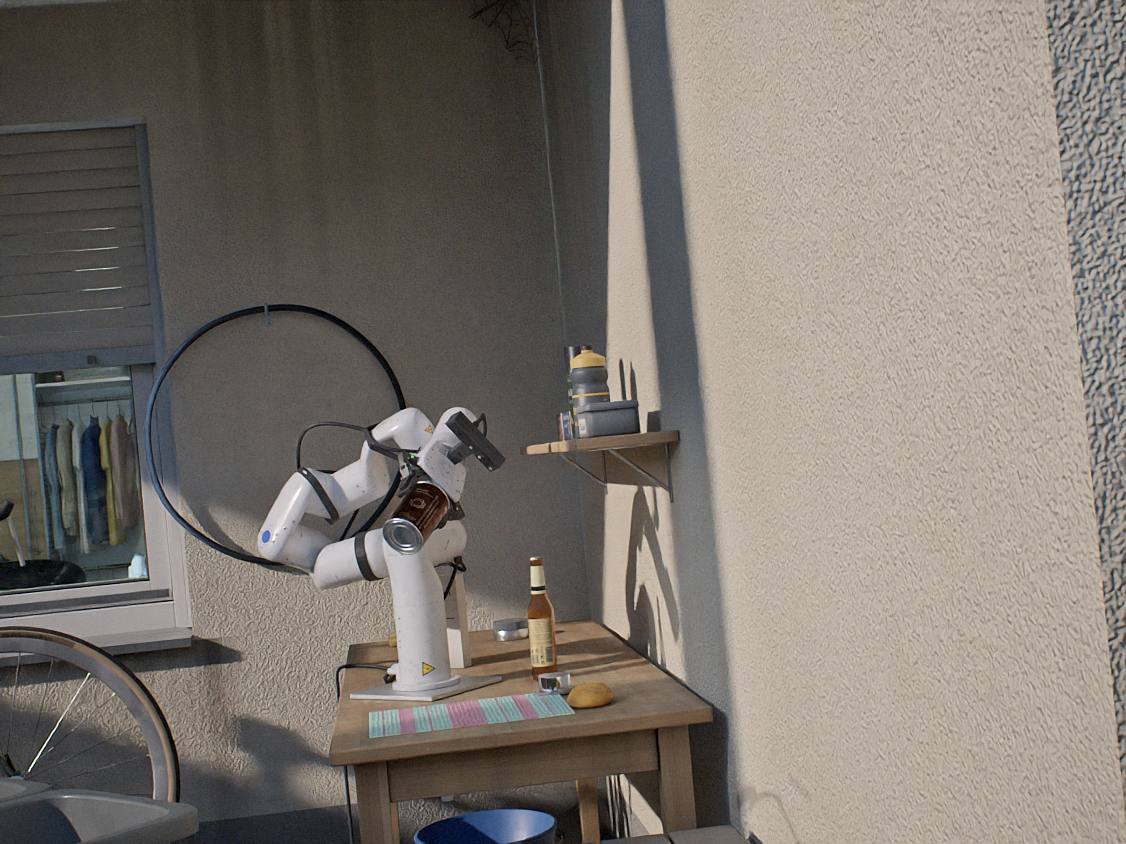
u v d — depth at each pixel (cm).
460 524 278.1
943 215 126.5
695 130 215.1
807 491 174.9
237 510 370.9
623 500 311.6
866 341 149.2
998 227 115.8
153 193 370.3
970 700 130.5
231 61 373.6
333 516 285.8
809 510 174.8
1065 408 107.3
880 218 141.9
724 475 216.9
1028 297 111.7
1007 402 117.1
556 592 380.5
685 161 223.5
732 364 205.9
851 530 159.6
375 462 280.8
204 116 372.4
